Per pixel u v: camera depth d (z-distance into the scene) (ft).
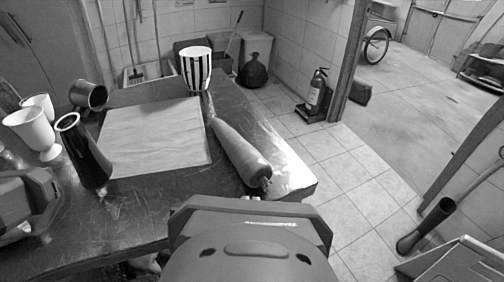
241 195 0.851
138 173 1.517
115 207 1.295
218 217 0.477
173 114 2.050
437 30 12.912
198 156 1.675
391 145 6.020
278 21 7.402
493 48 9.854
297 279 0.207
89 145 1.262
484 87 11.089
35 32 4.105
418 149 5.963
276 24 7.567
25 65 4.364
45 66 4.580
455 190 3.436
